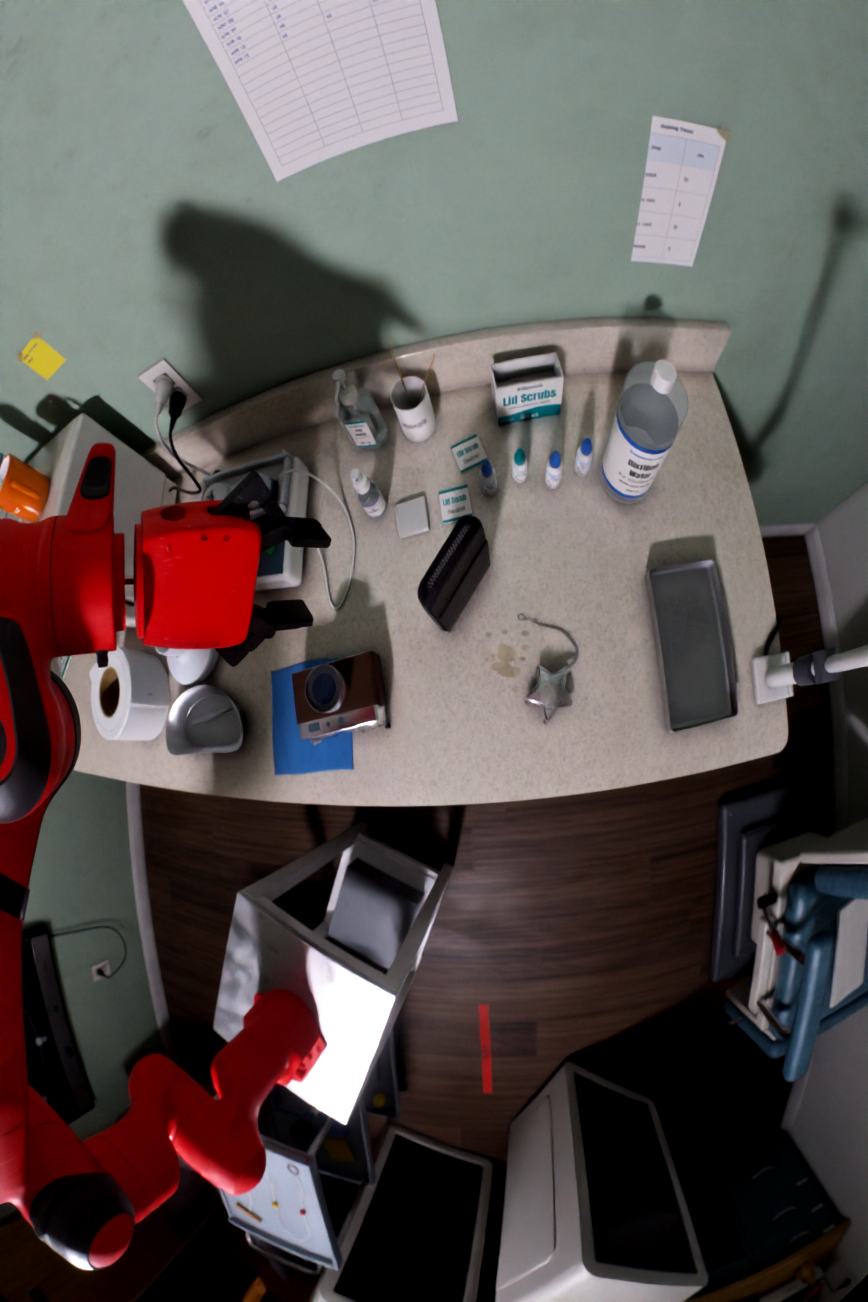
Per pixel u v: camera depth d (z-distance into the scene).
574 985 1.203
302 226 0.380
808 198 0.226
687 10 0.106
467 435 0.648
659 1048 1.055
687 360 0.552
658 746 0.509
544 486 0.605
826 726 1.101
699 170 0.268
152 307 0.425
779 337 0.464
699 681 0.504
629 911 1.210
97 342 0.438
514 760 0.554
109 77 0.134
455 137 0.293
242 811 1.605
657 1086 1.012
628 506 0.570
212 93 0.201
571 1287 0.298
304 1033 0.608
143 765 0.702
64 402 0.515
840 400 0.543
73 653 0.219
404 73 0.224
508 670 0.575
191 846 1.640
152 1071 0.353
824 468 0.801
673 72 0.174
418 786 0.578
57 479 0.486
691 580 0.528
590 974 1.198
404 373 0.623
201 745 0.668
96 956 1.232
